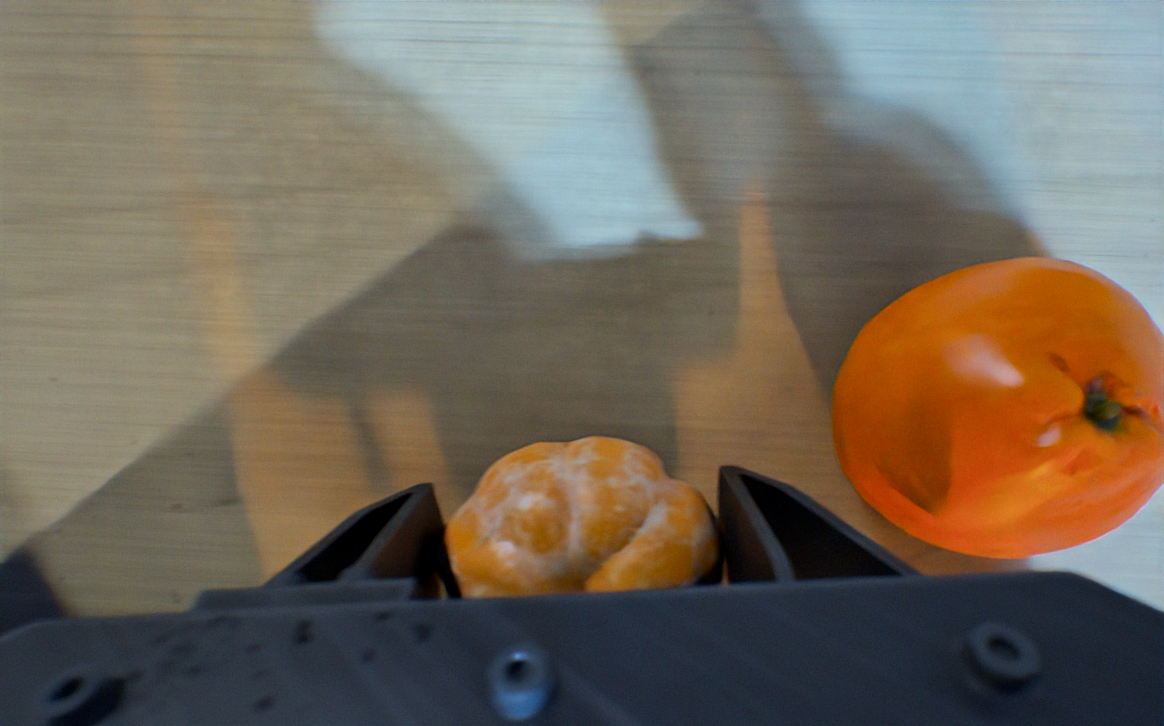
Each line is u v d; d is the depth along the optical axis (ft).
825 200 0.488
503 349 0.495
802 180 0.488
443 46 0.499
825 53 0.489
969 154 0.484
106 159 0.508
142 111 0.507
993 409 0.327
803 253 0.488
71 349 0.508
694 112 0.492
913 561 0.483
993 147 0.483
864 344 0.405
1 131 0.511
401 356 0.498
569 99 0.495
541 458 0.389
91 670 0.171
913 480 0.363
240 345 0.503
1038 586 0.178
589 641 0.176
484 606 0.188
